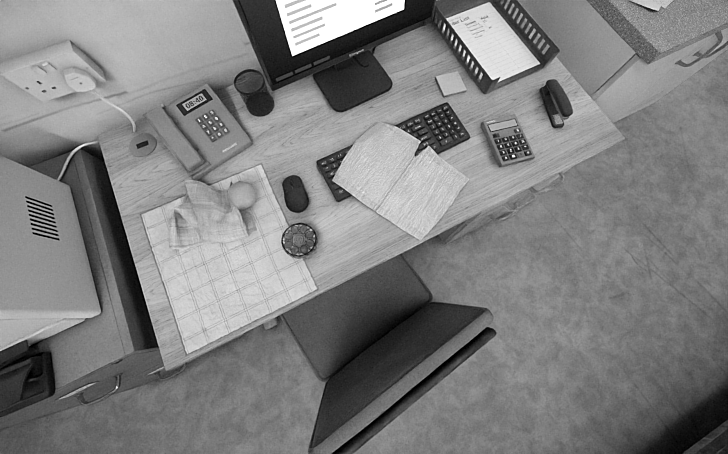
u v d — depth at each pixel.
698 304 1.486
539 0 1.058
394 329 0.926
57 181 0.795
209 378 1.339
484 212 1.062
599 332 1.436
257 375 1.347
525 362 1.390
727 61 1.945
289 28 0.656
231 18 0.784
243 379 1.341
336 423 0.538
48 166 0.851
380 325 0.979
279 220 0.799
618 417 1.333
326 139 0.875
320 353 0.955
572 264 1.530
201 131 0.821
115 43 0.712
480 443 1.292
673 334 1.442
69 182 0.838
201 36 0.788
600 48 0.948
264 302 0.737
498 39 0.991
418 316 0.873
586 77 1.027
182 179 0.828
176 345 0.705
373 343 0.977
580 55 1.013
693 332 1.447
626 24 0.859
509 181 0.850
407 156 0.836
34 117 0.771
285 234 0.746
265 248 0.774
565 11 0.995
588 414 1.334
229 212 0.793
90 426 1.275
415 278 1.038
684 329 1.450
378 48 0.978
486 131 0.875
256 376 1.346
